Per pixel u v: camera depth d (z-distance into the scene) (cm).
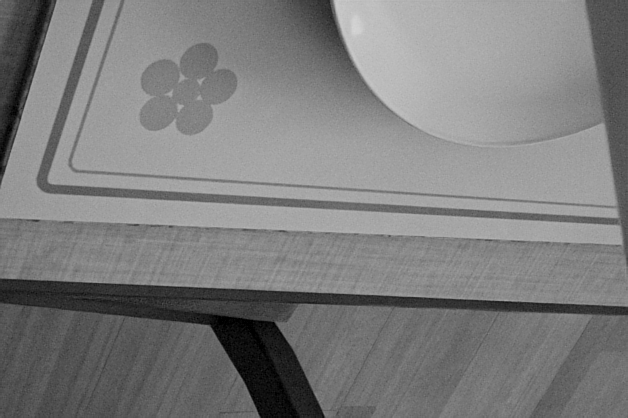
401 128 43.0
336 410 176.6
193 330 154.4
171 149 39.1
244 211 42.0
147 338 151.7
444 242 48.2
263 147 40.8
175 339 154.0
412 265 48.1
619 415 212.2
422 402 184.7
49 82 35.8
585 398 204.2
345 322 166.4
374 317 168.4
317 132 41.4
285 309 88.7
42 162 37.3
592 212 50.5
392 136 43.1
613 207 50.9
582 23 42.9
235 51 38.0
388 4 38.1
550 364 193.8
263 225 42.8
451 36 40.3
